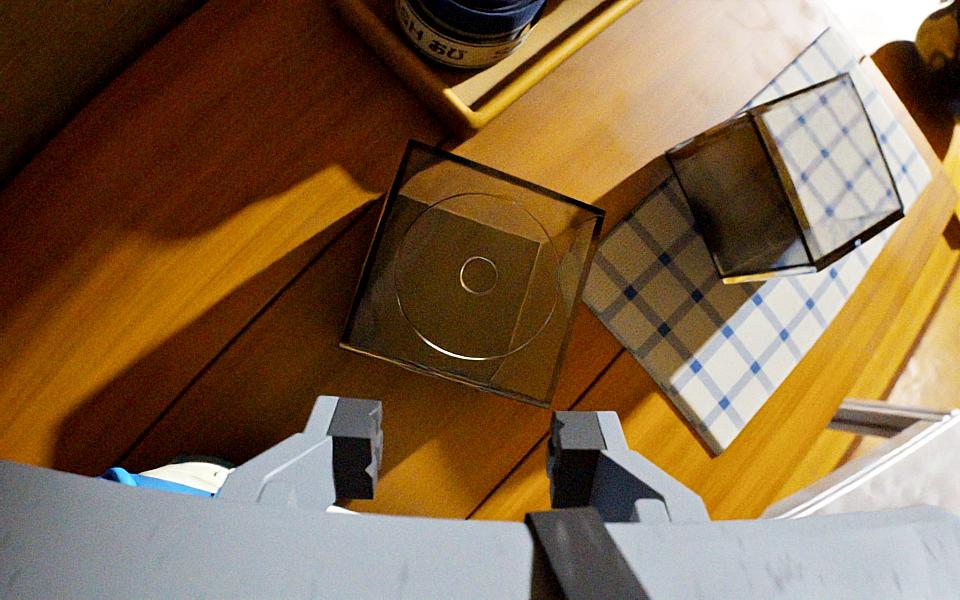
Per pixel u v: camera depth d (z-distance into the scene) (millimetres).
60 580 71
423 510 287
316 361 278
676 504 113
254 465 113
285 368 274
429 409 290
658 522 108
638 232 321
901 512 100
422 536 91
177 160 264
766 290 341
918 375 1549
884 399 1505
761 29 355
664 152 330
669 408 323
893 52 457
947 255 1609
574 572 83
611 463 127
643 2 332
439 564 86
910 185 382
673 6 338
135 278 257
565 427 137
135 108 259
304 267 279
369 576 83
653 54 332
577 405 310
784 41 359
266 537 87
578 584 81
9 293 239
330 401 138
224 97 271
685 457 325
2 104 207
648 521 108
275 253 275
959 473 660
